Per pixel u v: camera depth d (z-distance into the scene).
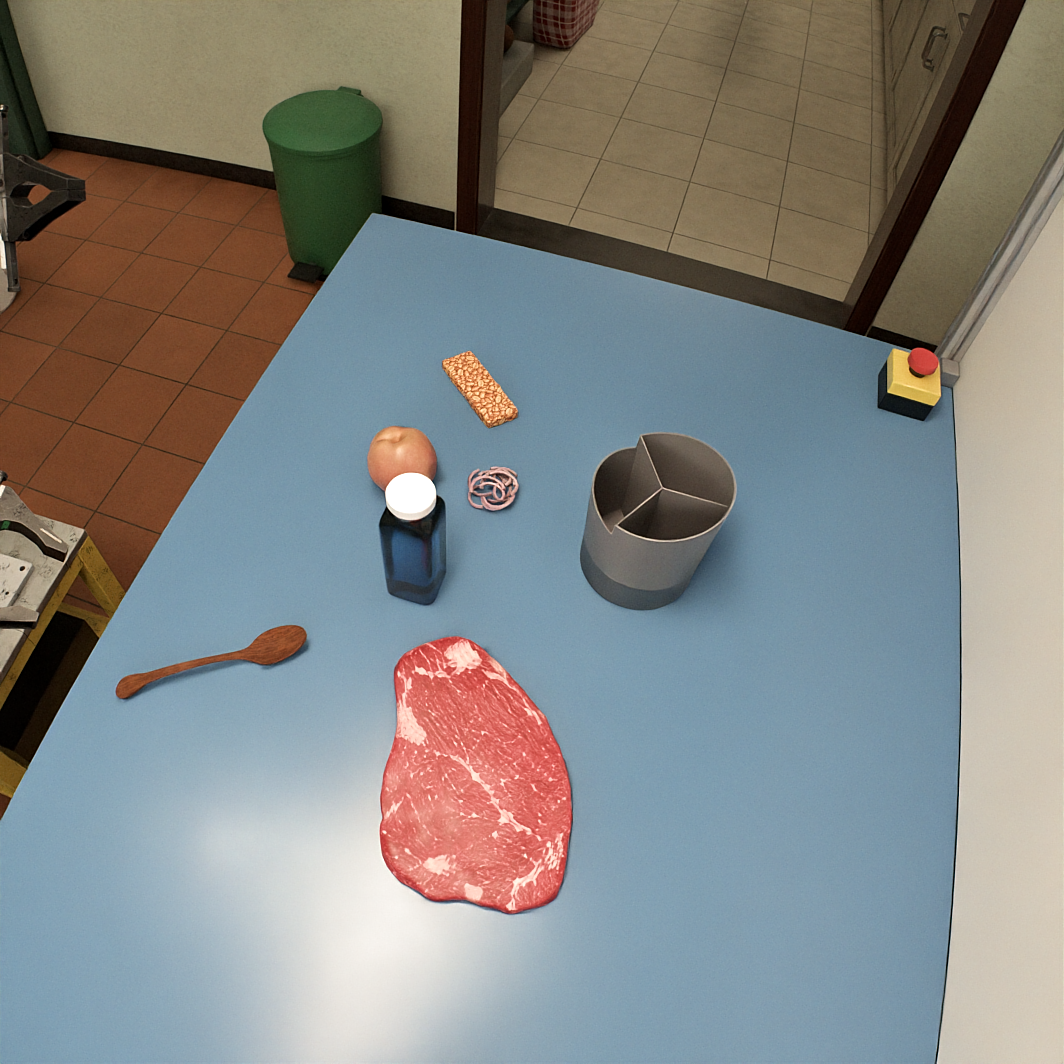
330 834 0.730
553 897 0.708
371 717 0.796
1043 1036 0.516
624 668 0.848
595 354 1.099
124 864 0.693
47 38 2.149
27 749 1.220
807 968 0.692
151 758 0.751
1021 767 0.692
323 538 0.905
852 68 3.255
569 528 0.940
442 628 0.857
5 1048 0.586
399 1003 0.653
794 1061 0.645
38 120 2.374
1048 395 0.830
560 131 2.715
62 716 0.764
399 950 0.678
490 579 0.894
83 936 0.652
